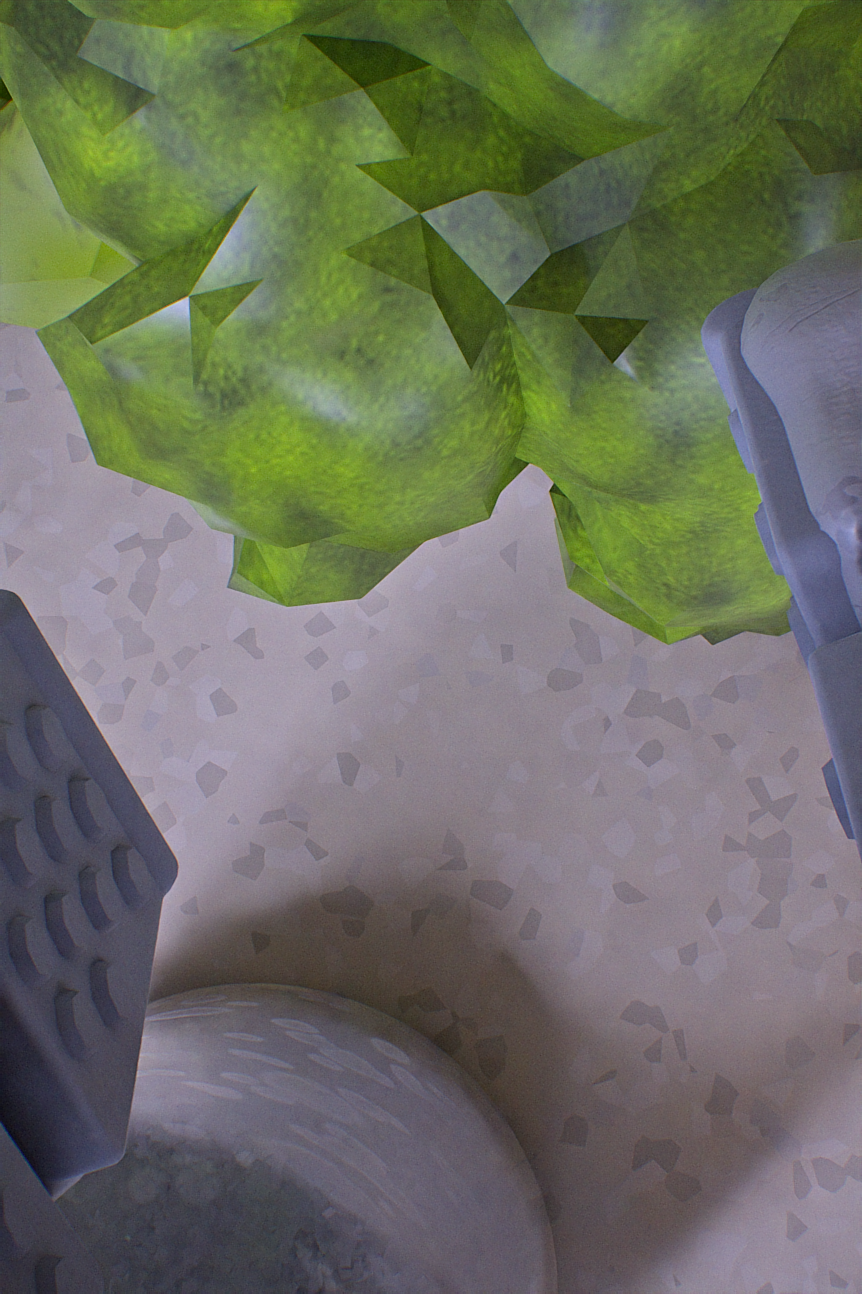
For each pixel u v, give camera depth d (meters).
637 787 0.290
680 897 0.289
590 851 0.290
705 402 0.183
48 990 0.116
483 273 0.181
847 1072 0.288
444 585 0.292
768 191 0.176
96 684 0.295
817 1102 0.288
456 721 0.292
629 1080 0.290
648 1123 0.290
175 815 0.294
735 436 0.116
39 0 0.175
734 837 0.289
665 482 0.188
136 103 0.174
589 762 0.290
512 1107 0.291
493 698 0.291
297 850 0.293
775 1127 0.288
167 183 0.178
